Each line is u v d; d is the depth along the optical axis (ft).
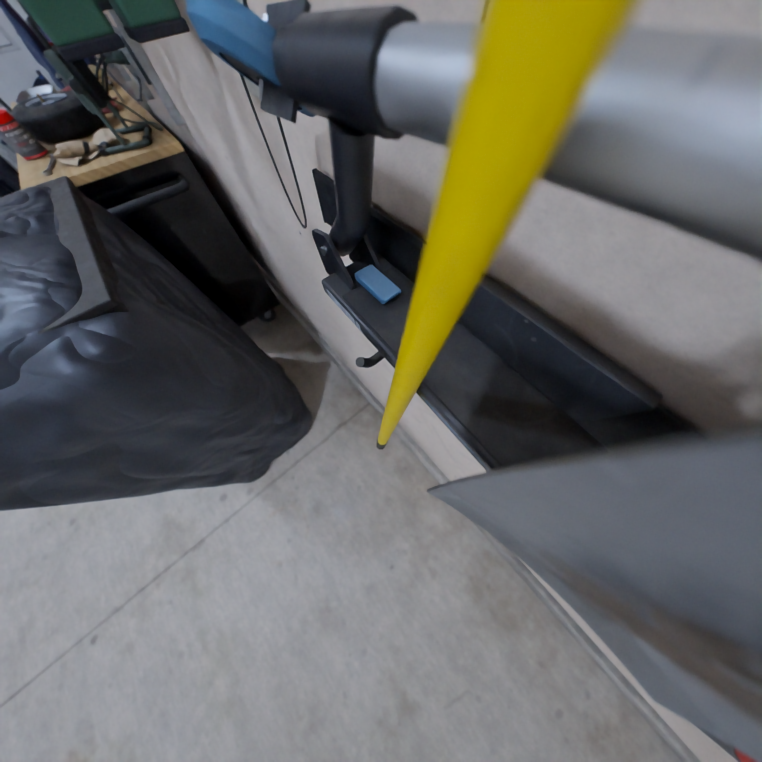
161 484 1.935
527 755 2.381
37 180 1.864
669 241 0.357
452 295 0.250
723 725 0.326
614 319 0.485
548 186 0.433
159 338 1.223
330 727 2.477
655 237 0.366
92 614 2.875
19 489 1.145
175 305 1.774
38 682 2.585
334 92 0.341
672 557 0.215
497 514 0.436
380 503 3.470
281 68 0.417
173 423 1.579
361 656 2.736
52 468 1.187
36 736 2.394
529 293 0.601
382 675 2.664
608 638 0.446
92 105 1.778
